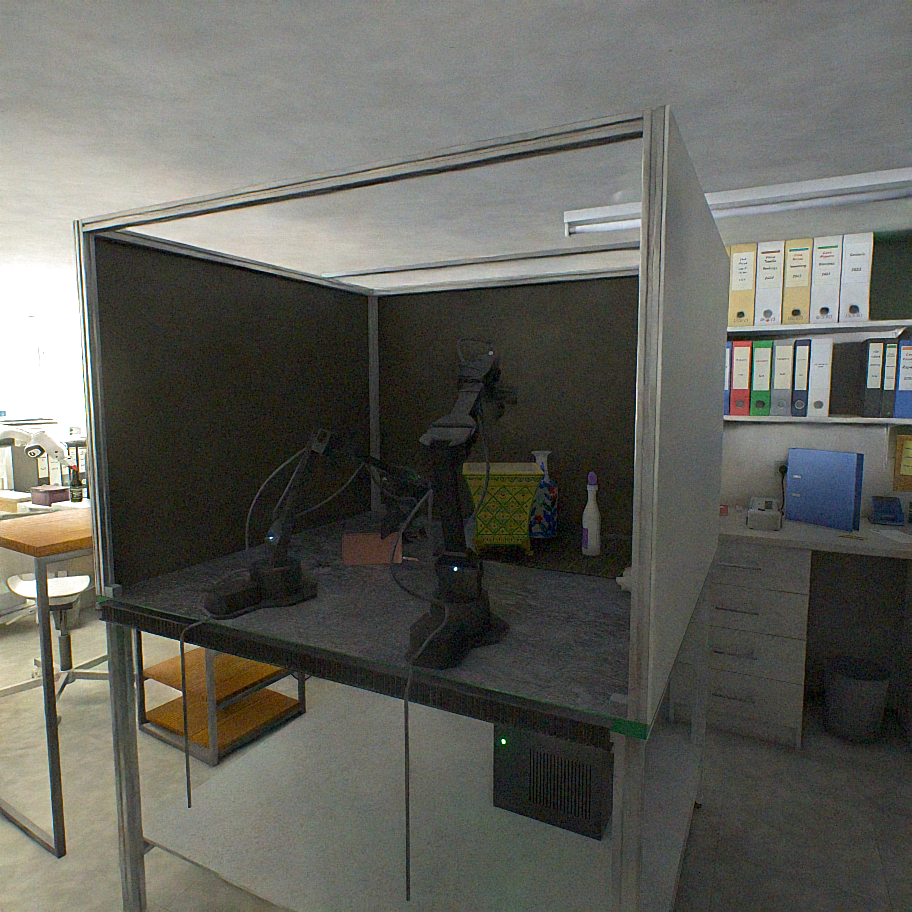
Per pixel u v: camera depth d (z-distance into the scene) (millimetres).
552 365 2296
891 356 2453
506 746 1782
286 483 2213
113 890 1810
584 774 1682
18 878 1854
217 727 2554
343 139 1529
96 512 1584
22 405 5580
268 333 2104
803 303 2572
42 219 2258
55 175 1787
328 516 2431
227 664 2701
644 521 969
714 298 1607
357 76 1218
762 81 1241
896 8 1001
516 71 1200
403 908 1465
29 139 1526
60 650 2922
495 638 1304
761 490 2977
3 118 1406
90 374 1538
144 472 1712
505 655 1243
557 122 1433
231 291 1955
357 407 2568
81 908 1747
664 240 912
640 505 964
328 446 1599
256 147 1580
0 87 1260
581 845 1665
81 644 3534
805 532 2521
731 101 1328
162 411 1754
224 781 1937
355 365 2543
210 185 1878
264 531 2128
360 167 1134
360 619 1436
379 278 3511
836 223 2333
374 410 2633
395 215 2213
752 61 1164
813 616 2928
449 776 1960
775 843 1991
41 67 1182
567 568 1826
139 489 1701
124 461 1658
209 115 1392
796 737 2490
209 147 1579
